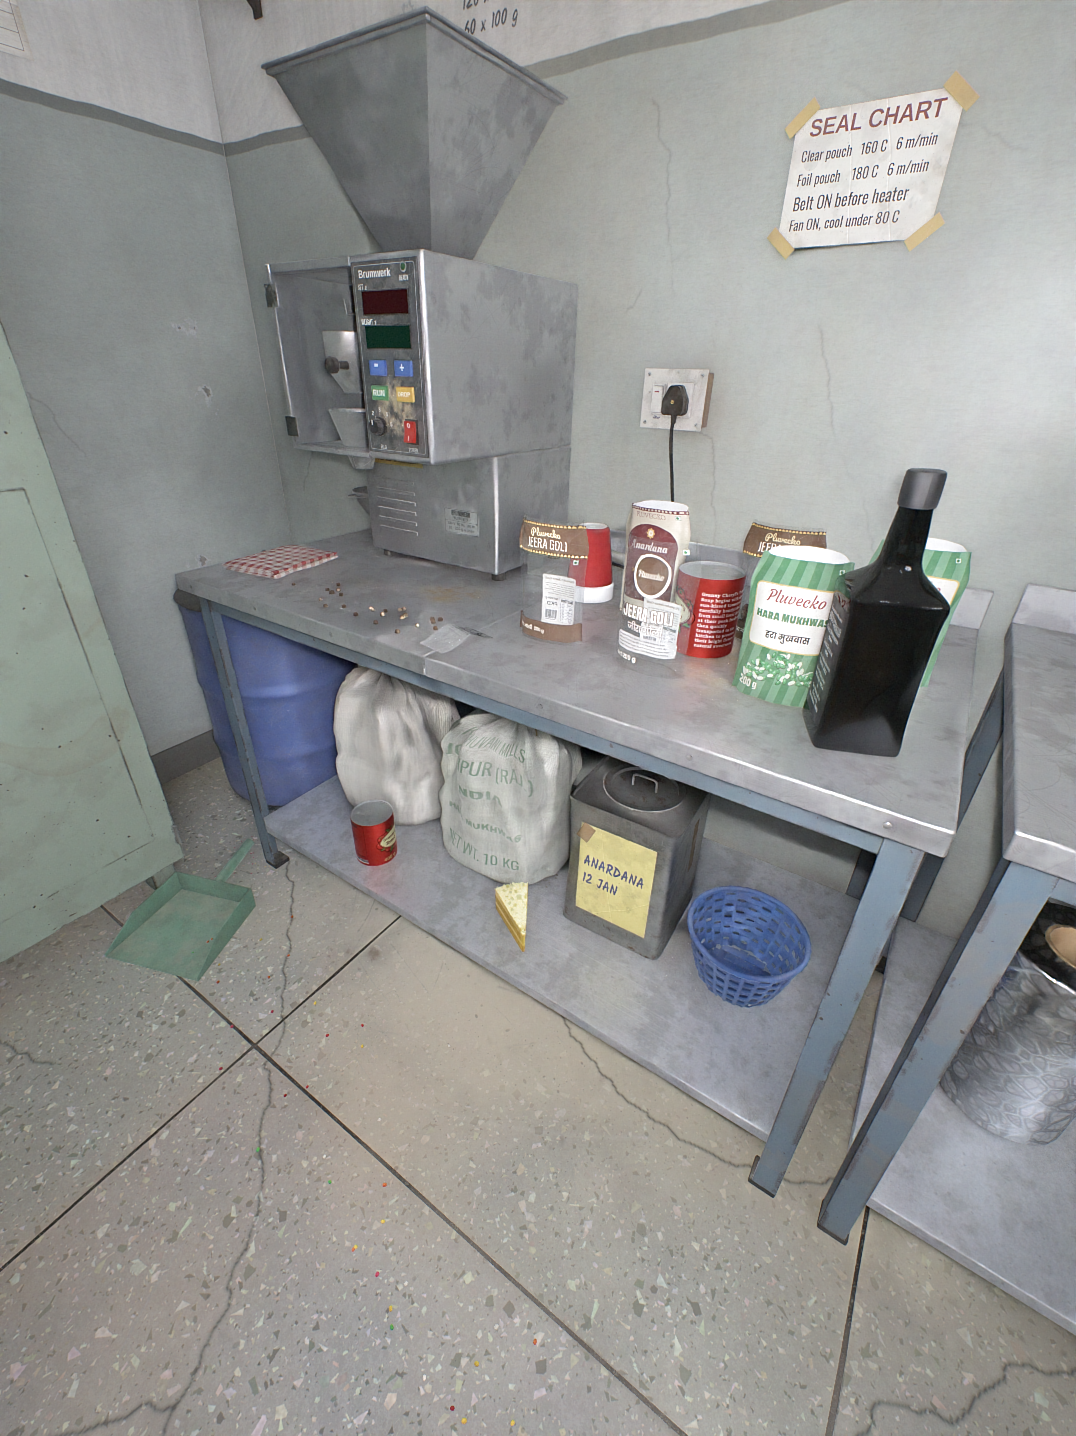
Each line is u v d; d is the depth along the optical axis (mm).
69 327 1290
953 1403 726
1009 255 789
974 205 789
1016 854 505
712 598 793
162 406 1476
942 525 940
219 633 1213
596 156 1006
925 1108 893
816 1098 773
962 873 1131
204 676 1521
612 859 1060
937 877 1161
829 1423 712
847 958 665
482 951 1118
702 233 966
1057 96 716
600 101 972
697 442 1094
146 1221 863
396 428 895
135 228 1334
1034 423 838
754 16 834
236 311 1553
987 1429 708
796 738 657
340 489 1660
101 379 1361
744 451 1057
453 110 834
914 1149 846
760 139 881
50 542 1013
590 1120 992
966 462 895
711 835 1419
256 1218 869
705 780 683
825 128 833
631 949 1123
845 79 809
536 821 1178
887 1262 840
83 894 1226
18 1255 830
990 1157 839
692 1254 844
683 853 1047
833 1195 826
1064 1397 732
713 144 914
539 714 746
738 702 727
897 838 556
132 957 1241
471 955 1122
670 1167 935
